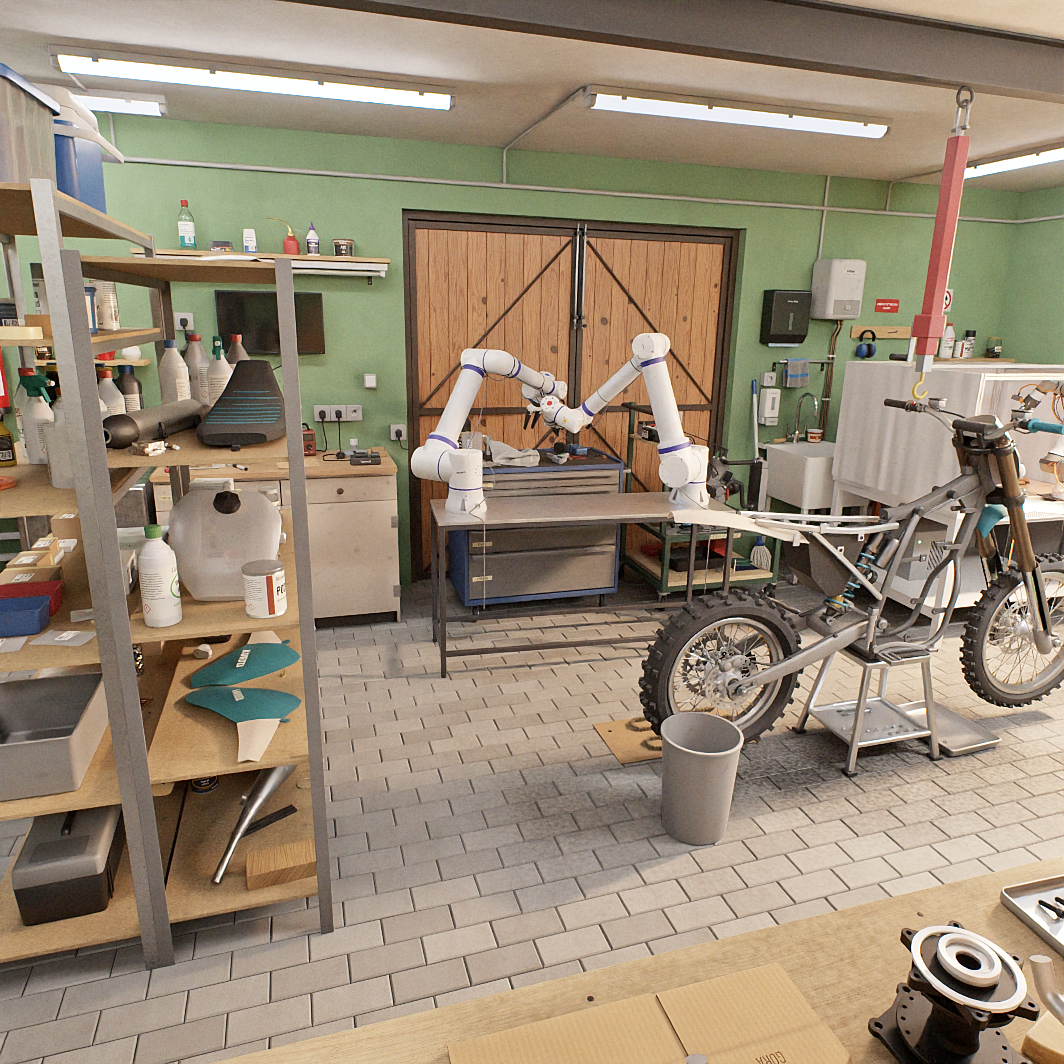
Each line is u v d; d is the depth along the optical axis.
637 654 3.952
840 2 2.249
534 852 2.482
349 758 2.980
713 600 2.732
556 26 2.045
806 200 4.943
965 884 1.141
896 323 5.392
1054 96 2.578
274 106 3.535
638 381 5.063
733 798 2.786
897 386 4.162
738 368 5.119
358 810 2.672
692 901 2.294
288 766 2.442
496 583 4.216
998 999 0.792
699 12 2.179
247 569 1.895
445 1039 0.881
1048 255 5.251
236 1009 1.907
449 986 1.981
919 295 5.387
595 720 3.297
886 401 3.209
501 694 3.511
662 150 4.297
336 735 3.141
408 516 4.719
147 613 1.835
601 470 4.223
